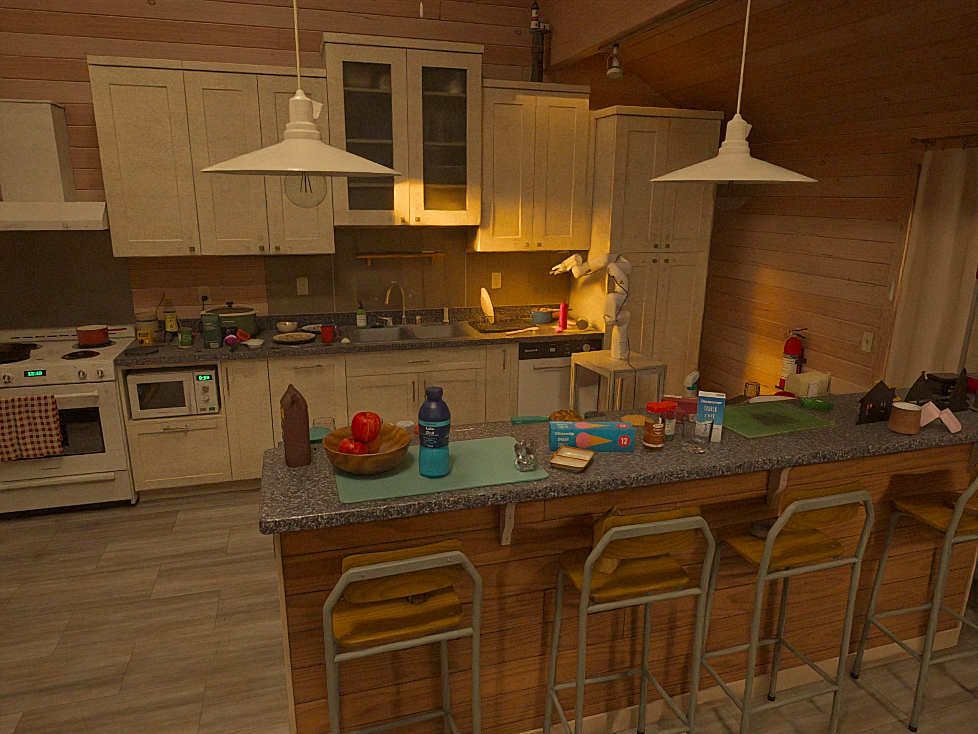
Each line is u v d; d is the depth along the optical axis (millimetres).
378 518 1487
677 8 2939
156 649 2630
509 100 4093
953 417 1999
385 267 4474
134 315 3975
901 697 2414
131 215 3654
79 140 3778
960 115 3157
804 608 2383
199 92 3592
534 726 2150
